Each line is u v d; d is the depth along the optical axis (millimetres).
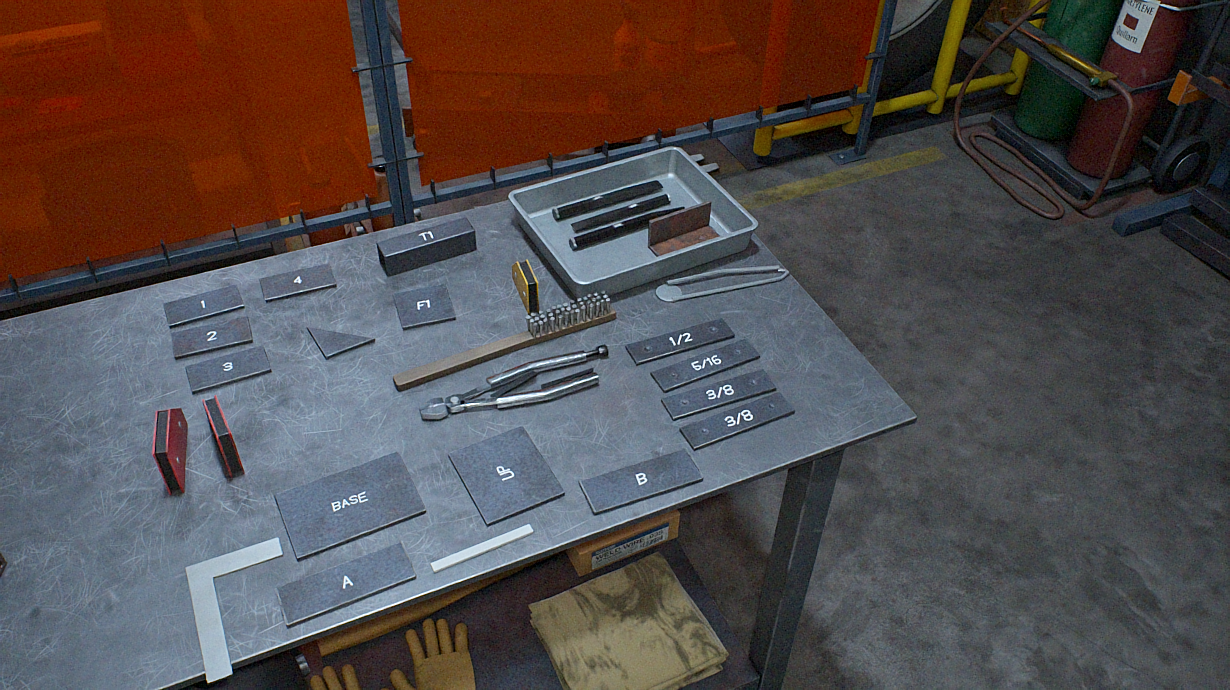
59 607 1098
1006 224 3104
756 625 1740
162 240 2494
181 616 1095
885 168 3303
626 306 1478
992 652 2057
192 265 2703
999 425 2505
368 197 2651
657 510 1217
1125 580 2191
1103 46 3132
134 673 1046
